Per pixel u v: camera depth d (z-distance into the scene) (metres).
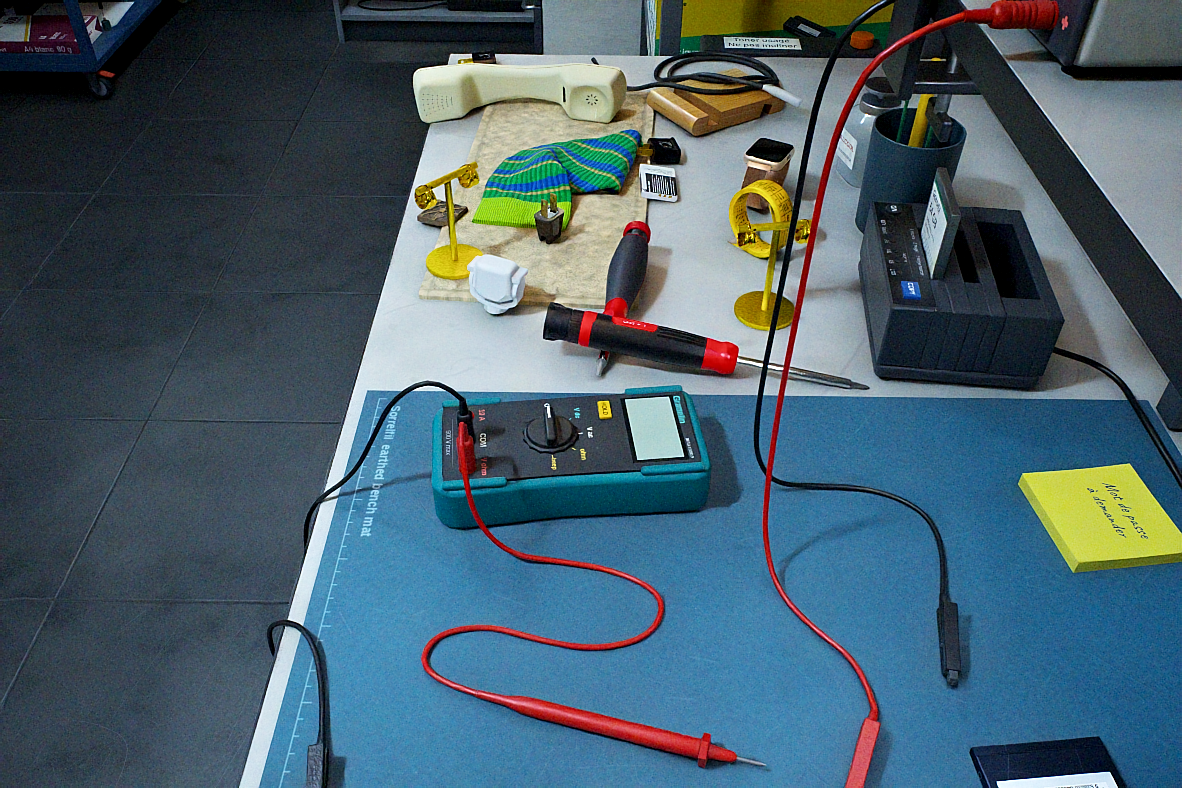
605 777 0.512
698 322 0.807
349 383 2.127
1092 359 0.755
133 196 2.707
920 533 0.637
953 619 0.570
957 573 0.613
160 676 1.587
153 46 3.473
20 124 3.022
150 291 2.375
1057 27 0.397
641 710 0.541
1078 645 0.574
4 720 1.528
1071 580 0.610
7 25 3.136
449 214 0.826
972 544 0.631
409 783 0.509
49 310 2.316
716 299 0.831
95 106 3.118
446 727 0.533
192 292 2.373
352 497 0.658
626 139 0.983
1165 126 0.369
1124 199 0.329
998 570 0.615
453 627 0.581
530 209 0.920
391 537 0.632
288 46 3.481
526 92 1.083
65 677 1.585
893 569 0.615
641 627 0.582
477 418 0.660
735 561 0.619
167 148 2.913
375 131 3.002
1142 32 0.384
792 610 0.589
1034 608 0.594
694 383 0.750
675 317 0.812
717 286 0.845
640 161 1.000
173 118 3.059
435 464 0.632
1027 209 0.943
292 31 3.582
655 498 0.636
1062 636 0.579
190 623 1.664
